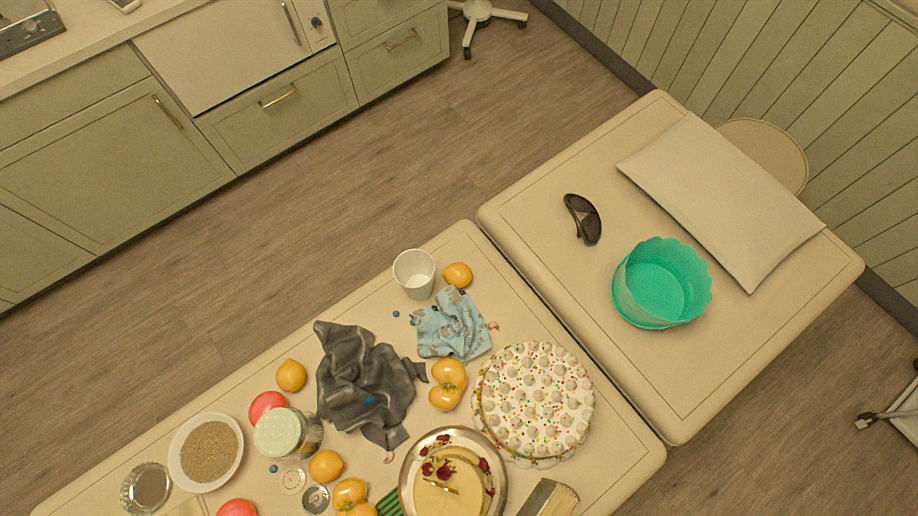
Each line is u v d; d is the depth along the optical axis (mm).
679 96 2048
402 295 1105
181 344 1785
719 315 1077
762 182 1117
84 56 1260
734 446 1624
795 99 1634
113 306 1848
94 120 1417
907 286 1680
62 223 1608
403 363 1002
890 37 1309
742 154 1162
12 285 1670
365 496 908
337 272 1898
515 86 2282
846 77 1460
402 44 1976
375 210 2012
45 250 1649
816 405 1675
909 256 1613
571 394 907
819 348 1758
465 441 903
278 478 945
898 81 1353
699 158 1139
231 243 1955
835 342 1766
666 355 1042
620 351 1049
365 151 2135
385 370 990
